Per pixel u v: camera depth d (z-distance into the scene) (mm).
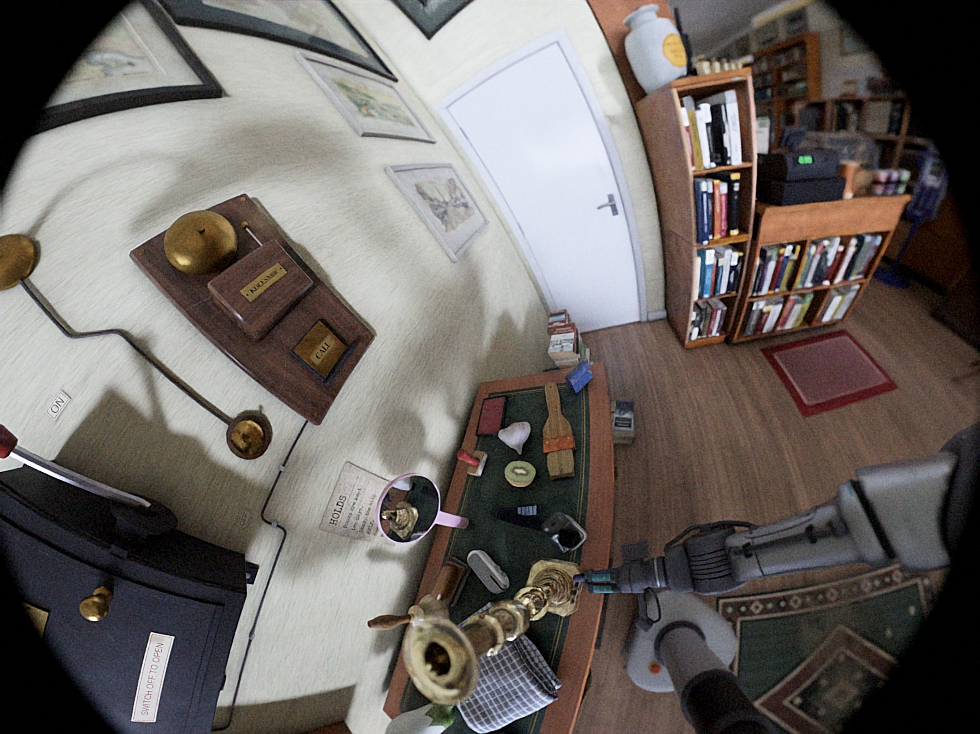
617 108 489
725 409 765
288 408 245
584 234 1154
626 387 1271
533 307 1428
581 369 434
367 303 394
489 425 523
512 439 426
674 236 799
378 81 367
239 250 167
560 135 708
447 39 337
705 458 720
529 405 512
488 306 847
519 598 156
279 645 97
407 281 496
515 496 383
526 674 117
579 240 1198
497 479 429
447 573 289
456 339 635
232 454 162
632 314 1494
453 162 824
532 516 339
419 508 302
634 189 807
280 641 102
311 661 113
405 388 453
